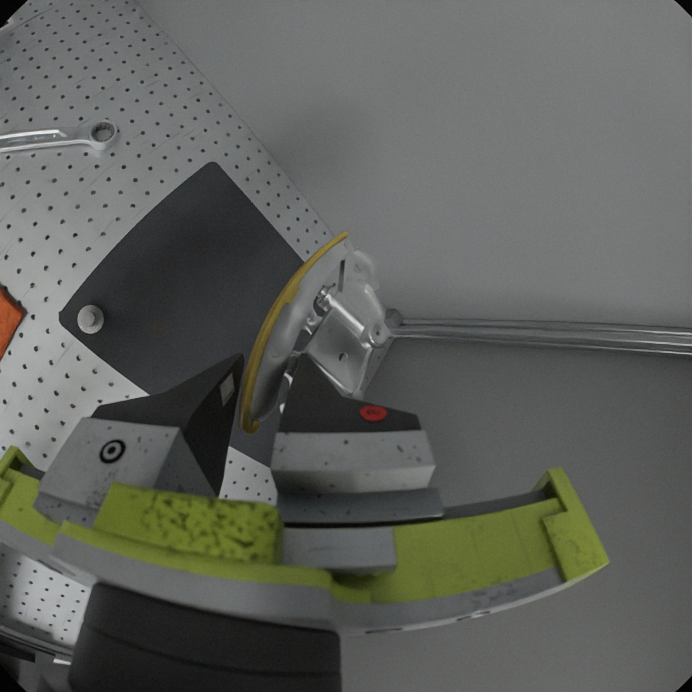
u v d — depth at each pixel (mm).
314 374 108
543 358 403
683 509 166
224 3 196
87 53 182
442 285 473
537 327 411
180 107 300
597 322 345
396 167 336
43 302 226
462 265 416
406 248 448
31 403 218
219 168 355
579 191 233
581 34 113
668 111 113
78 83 192
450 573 51
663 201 175
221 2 195
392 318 586
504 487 325
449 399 462
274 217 427
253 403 120
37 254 214
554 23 118
